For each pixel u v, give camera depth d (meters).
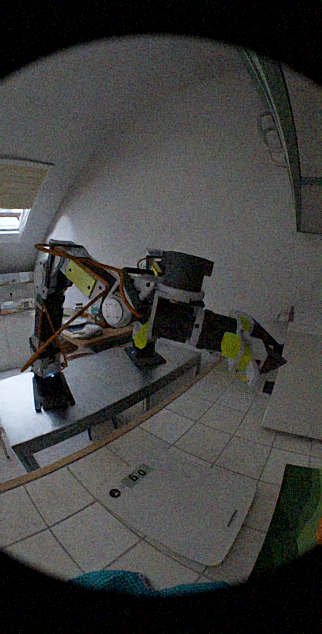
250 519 0.148
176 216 0.948
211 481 0.231
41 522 0.128
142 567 0.089
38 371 0.488
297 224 0.496
